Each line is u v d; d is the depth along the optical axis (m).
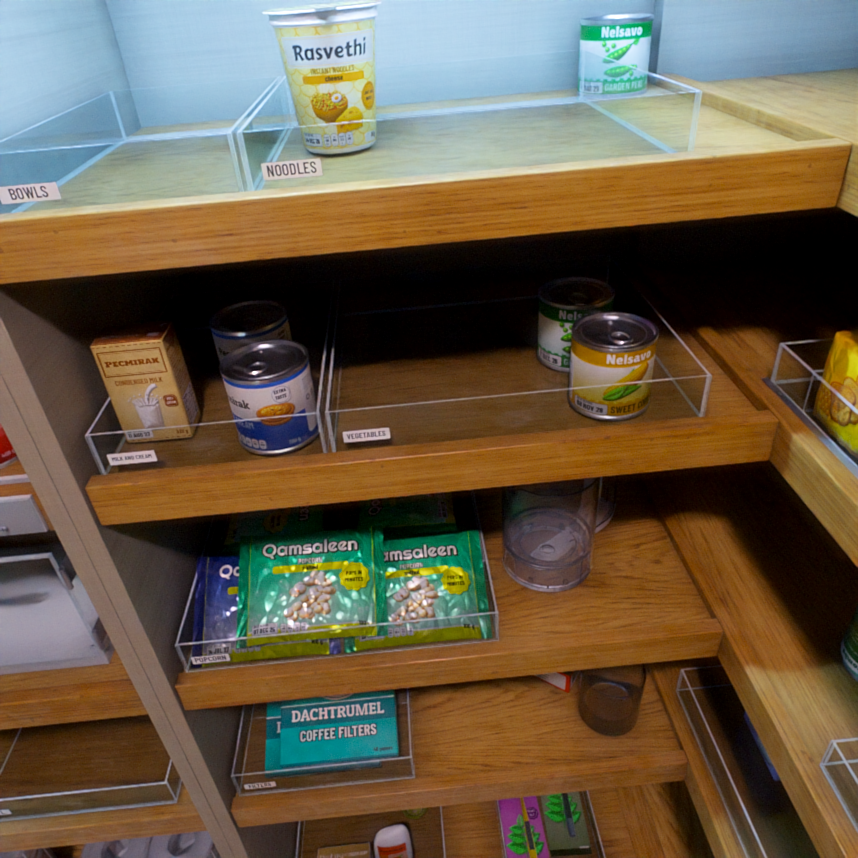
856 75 0.732
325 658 0.736
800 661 0.705
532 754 0.909
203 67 0.757
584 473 0.595
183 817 0.864
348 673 0.726
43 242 0.453
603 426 0.588
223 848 0.906
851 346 0.529
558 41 0.767
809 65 0.771
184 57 0.751
